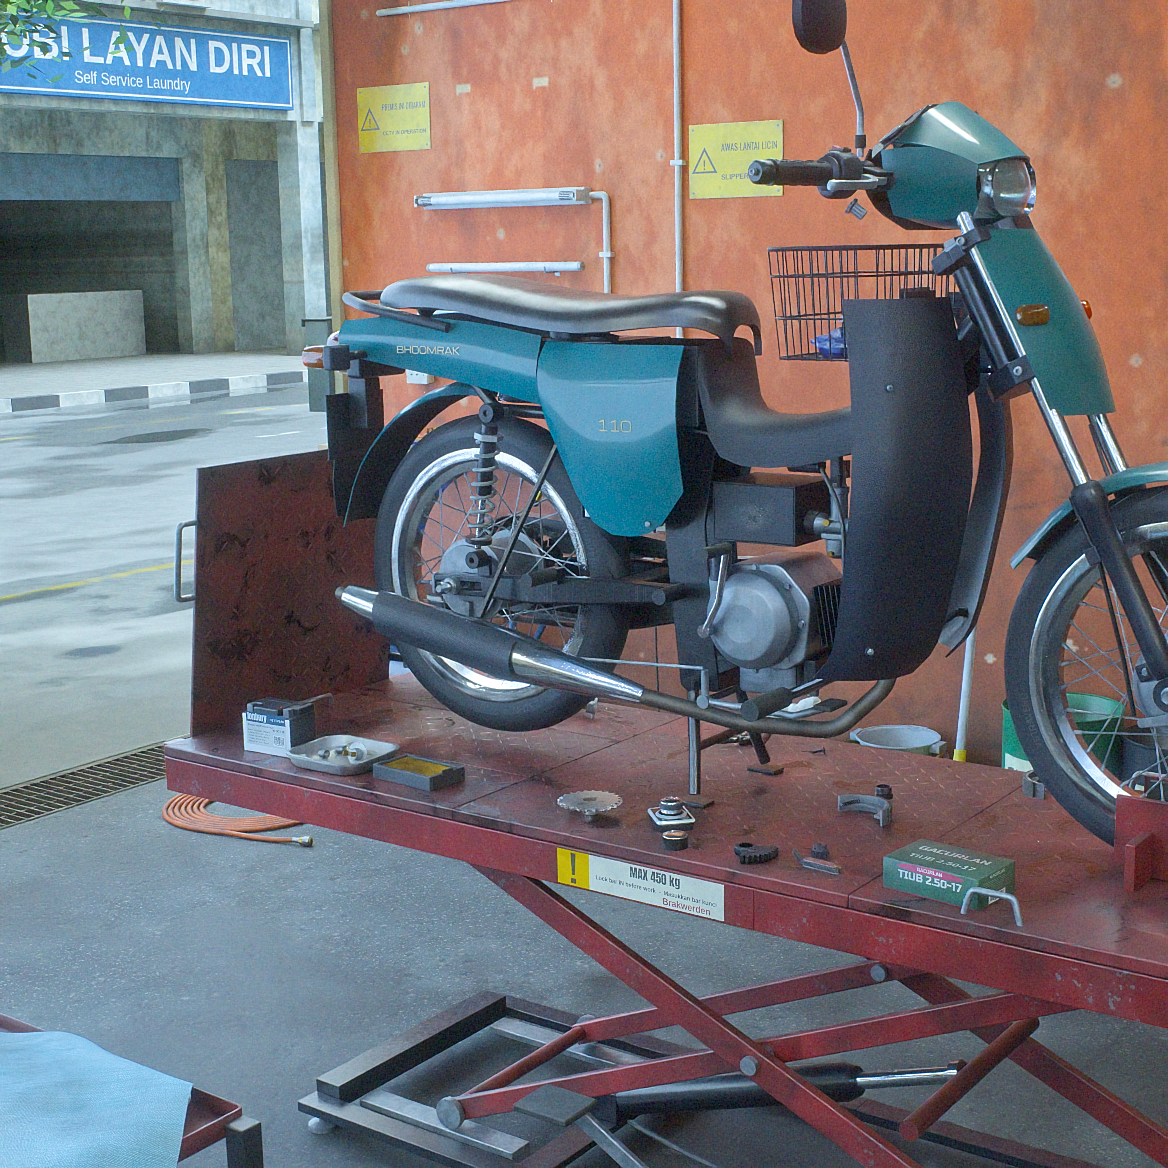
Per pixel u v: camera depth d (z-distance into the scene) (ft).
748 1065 8.923
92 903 14.613
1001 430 9.209
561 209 17.407
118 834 16.339
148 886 14.984
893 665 8.566
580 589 9.683
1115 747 14.271
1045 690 8.484
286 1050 11.863
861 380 8.165
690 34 16.249
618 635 9.957
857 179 7.993
